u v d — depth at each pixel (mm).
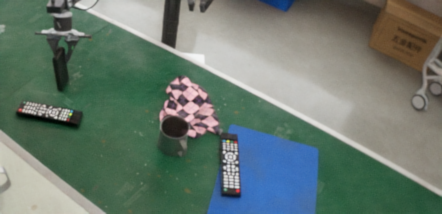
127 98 1169
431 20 2356
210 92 1196
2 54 1304
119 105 1148
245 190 945
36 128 1076
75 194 562
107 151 1028
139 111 1132
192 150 1036
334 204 915
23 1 1550
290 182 961
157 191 944
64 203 552
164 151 1017
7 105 1136
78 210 545
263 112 1140
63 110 1098
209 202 924
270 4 2938
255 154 1025
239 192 917
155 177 973
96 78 1228
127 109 1137
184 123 1015
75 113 1093
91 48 1335
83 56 1304
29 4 1533
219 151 1035
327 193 939
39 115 1084
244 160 1010
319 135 1079
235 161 983
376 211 895
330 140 1066
